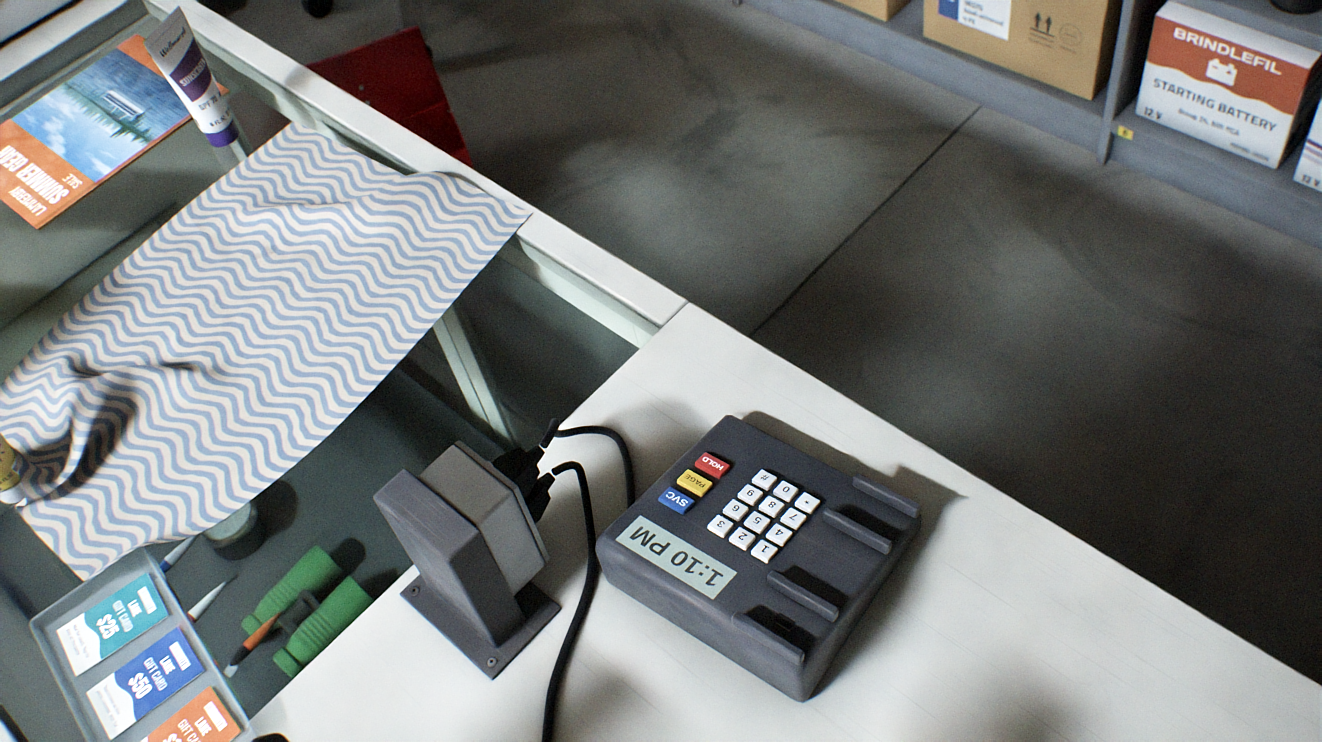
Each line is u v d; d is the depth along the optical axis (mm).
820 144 2679
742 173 2658
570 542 1048
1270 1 2070
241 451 1160
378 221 1316
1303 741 862
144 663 1029
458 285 1254
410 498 918
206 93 1399
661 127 2789
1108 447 2109
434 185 1332
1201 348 2207
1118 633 929
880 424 1077
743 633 904
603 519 1057
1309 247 2313
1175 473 2060
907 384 2251
